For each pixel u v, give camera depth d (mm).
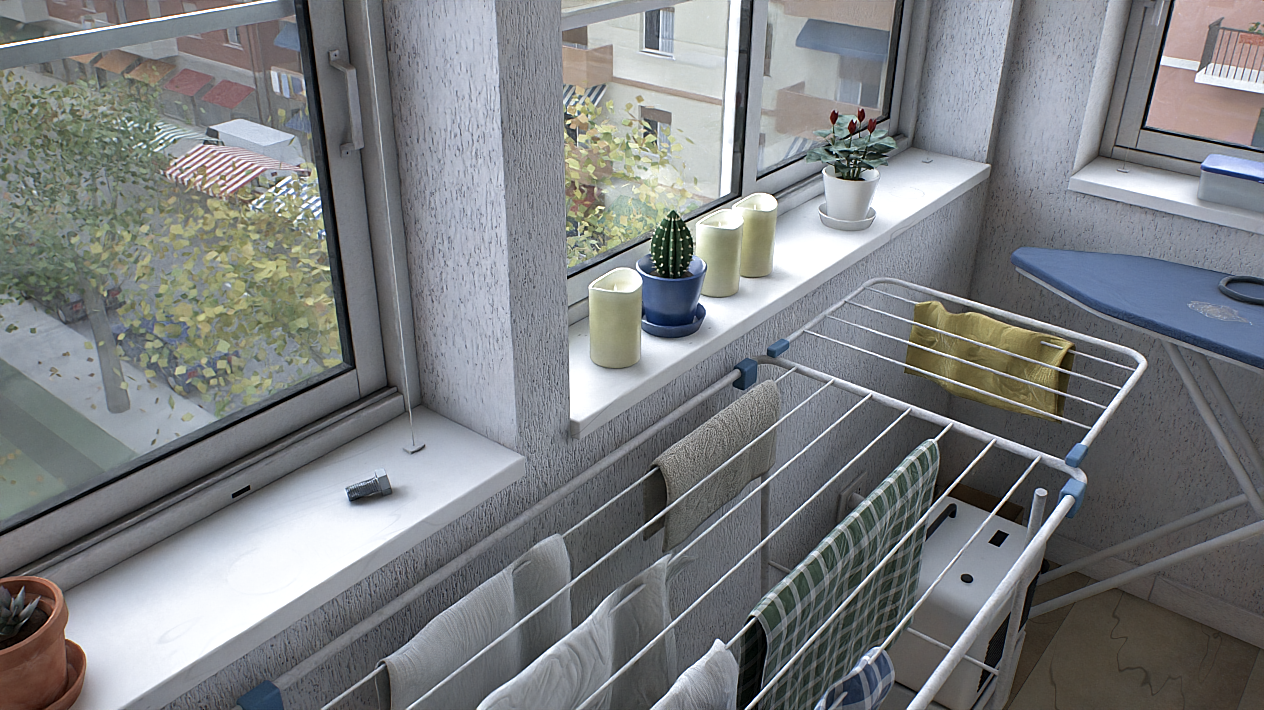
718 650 1137
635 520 1640
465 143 1189
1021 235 2449
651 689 1290
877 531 1372
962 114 2378
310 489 1269
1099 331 2418
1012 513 2676
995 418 2674
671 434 1644
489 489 1301
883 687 1146
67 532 1114
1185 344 1904
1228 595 2458
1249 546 2383
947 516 2025
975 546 1995
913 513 1477
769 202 1815
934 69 2379
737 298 1749
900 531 1467
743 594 2066
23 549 1080
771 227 1787
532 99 1167
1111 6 2170
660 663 1272
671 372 1556
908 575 1575
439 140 1215
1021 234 2448
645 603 1250
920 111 2438
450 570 1259
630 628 1265
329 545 1178
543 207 1238
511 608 1240
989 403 1828
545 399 1359
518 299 1255
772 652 1210
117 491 1147
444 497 1260
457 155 1205
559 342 1344
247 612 1082
